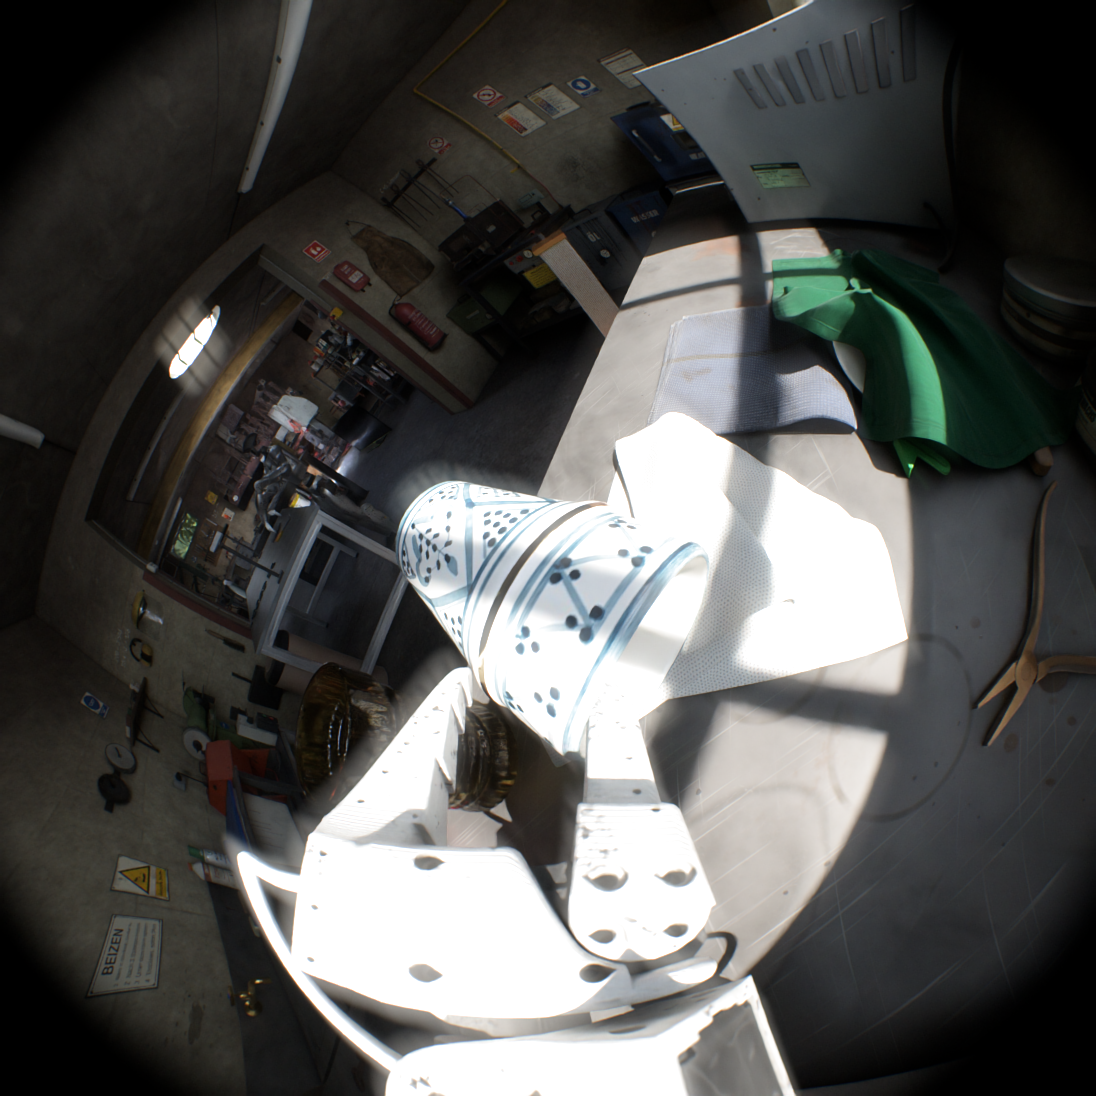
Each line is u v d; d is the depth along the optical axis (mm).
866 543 140
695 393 253
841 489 165
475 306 2414
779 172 193
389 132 1106
